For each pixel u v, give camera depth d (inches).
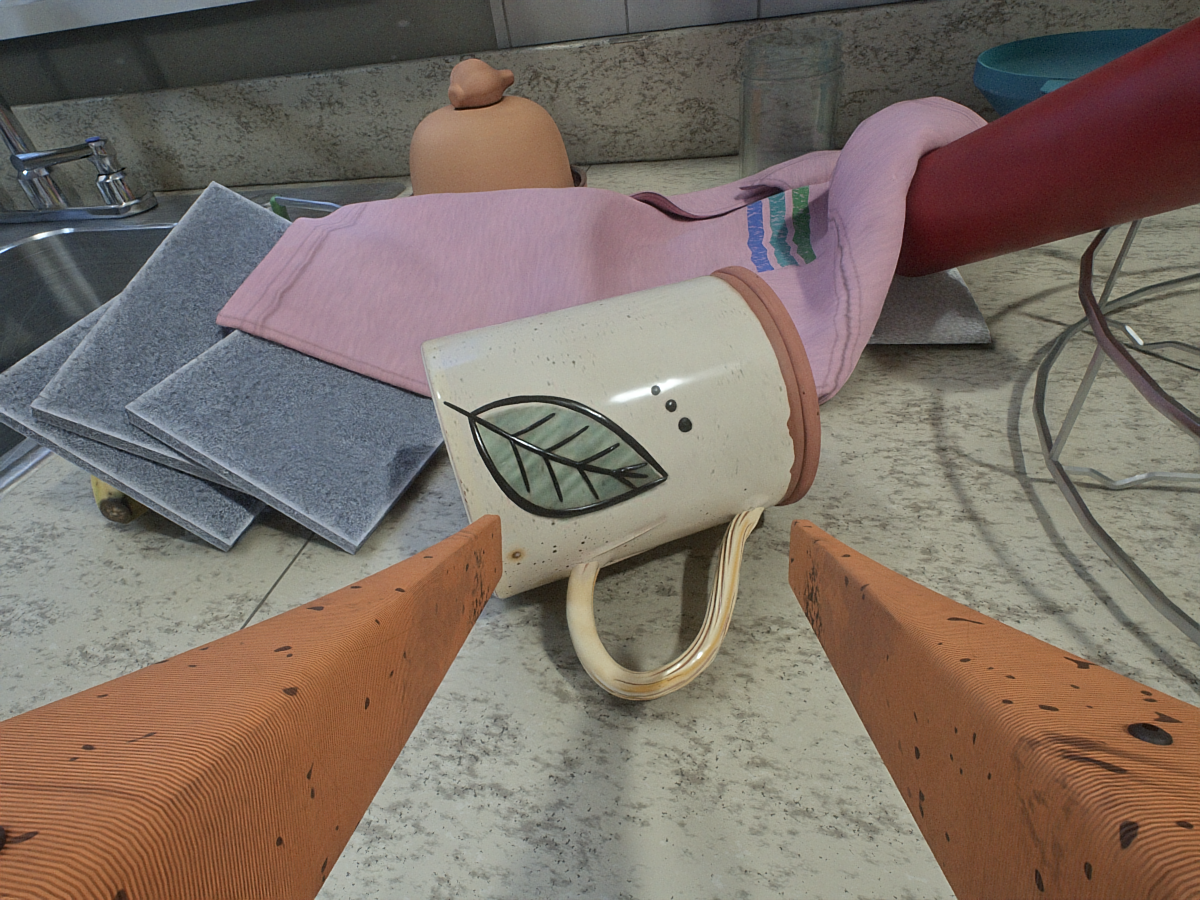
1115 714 2.00
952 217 10.71
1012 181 9.48
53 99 28.59
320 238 12.76
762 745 6.88
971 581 8.11
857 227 11.49
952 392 11.05
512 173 17.74
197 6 22.79
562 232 13.45
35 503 11.98
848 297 11.15
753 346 7.23
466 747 7.28
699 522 7.86
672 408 6.97
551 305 12.81
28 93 28.69
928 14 18.90
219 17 24.56
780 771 6.65
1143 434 9.70
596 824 6.49
